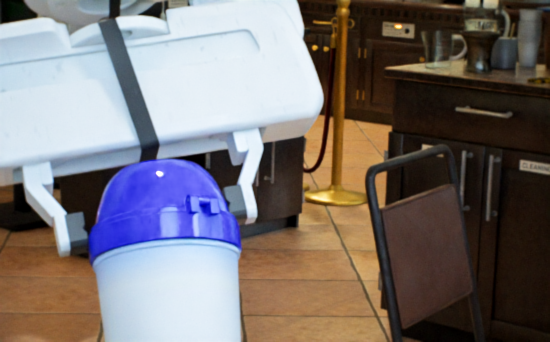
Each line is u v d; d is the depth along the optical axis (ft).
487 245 12.999
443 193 8.461
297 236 18.327
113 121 2.275
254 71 2.350
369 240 18.214
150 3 2.477
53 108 2.266
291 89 2.348
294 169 18.510
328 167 23.467
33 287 15.501
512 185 12.736
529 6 26.072
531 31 13.845
